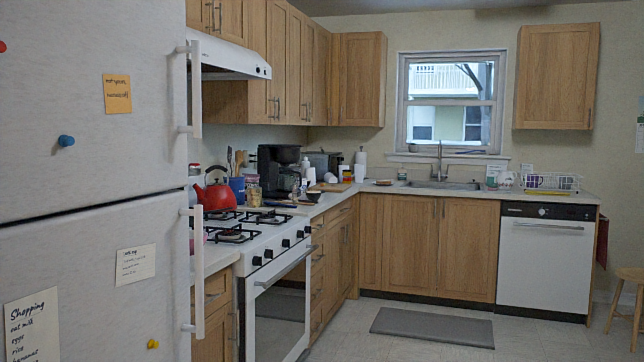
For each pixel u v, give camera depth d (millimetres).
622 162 3689
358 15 4151
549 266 3323
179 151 1168
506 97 3878
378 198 3647
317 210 2634
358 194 3682
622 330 3290
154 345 1081
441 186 3949
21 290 766
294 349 2316
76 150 860
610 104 3671
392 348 2965
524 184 3813
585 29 3397
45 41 787
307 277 2456
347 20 4183
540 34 3489
